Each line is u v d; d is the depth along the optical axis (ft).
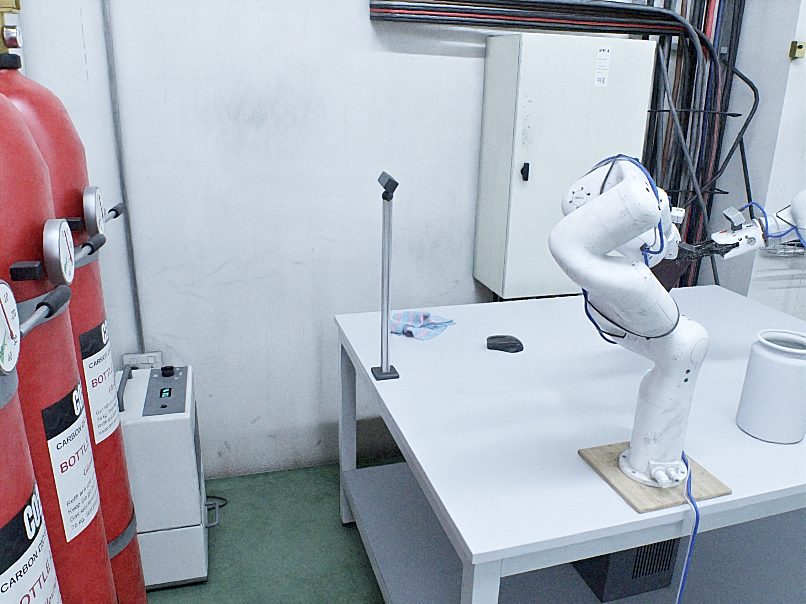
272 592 6.440
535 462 4.177
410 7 6.769
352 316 6.723
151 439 5.842
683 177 8.839
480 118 7.763
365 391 8.499
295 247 7.630
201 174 7.074
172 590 6.414
